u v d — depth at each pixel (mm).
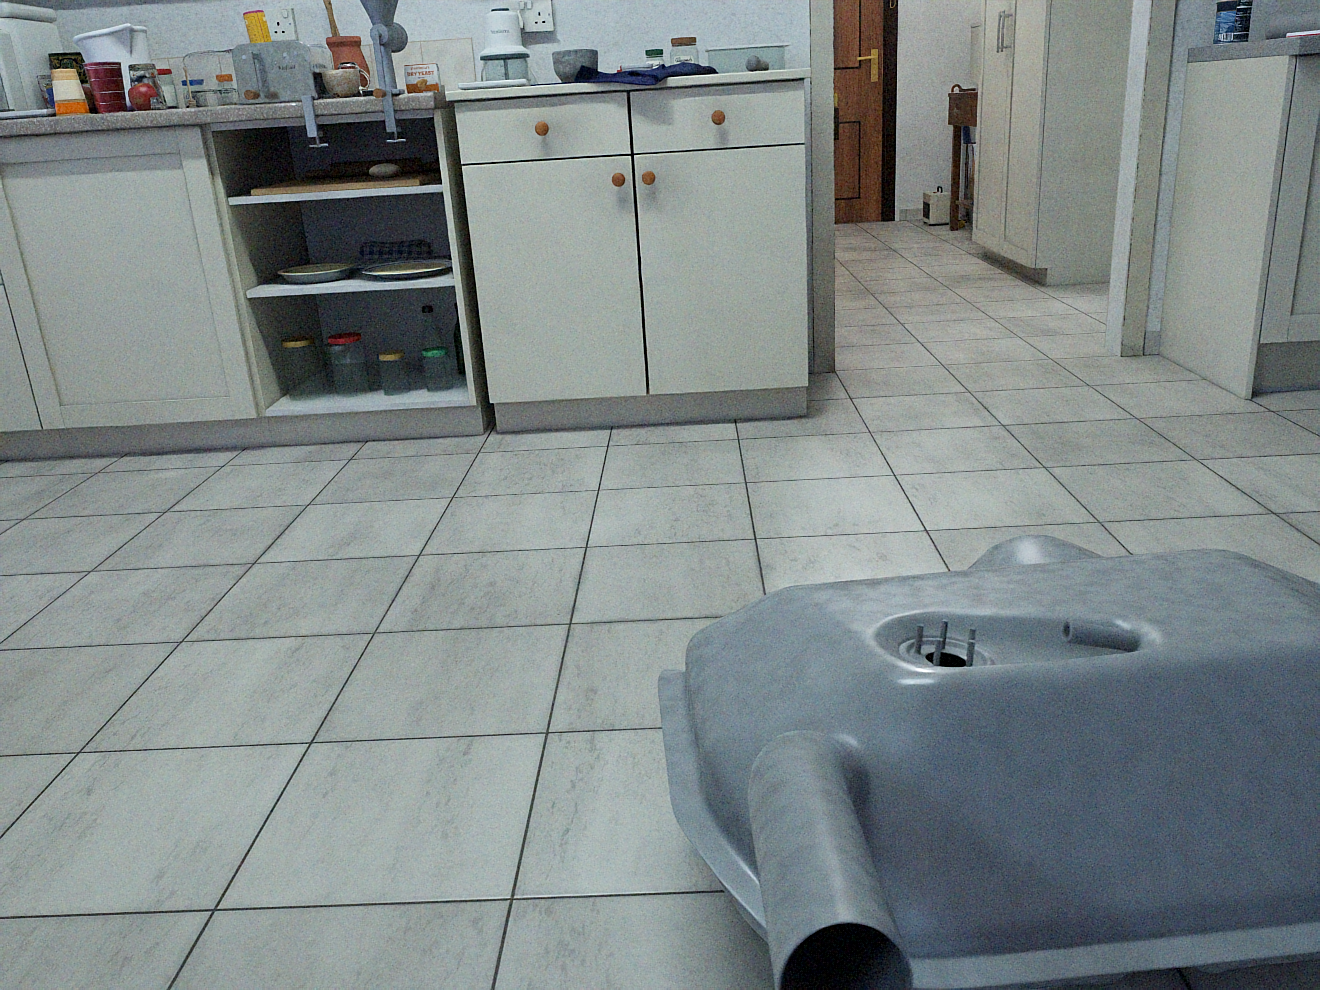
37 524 2531
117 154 2704
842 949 624
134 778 1503
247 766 1514
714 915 1182
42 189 2744
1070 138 4445
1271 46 2671
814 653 1016
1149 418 2788
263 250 2993
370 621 1931
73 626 1986
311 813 1402
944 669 914
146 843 1363
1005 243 4985
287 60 2583
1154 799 866
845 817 663
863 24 6896
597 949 1145
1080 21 4292
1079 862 852
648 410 3003
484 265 2803
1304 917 848
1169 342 3326
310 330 3330
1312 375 2932
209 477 2796
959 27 6893
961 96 6104
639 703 1611
